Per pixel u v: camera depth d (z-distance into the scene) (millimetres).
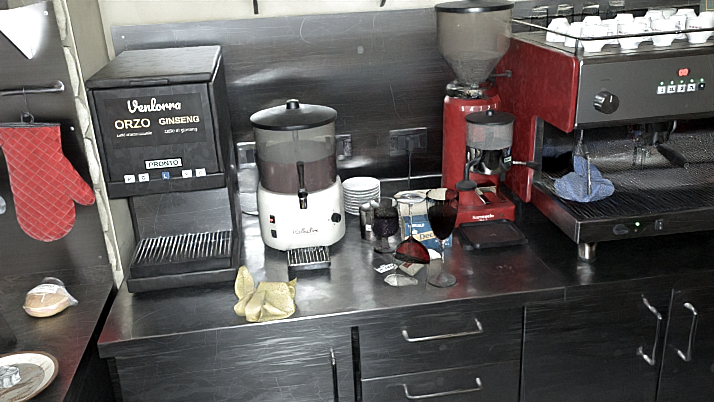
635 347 1611
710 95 1506
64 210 1550
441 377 1558
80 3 1578
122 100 1369
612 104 1442
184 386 1459
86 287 1683
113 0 1756
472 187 1603
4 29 1341
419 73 1942
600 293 1512
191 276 1539
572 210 1698
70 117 1539
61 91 1483
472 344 1536
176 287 1545
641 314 1577
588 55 1453
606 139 1758
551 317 1541
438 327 1504
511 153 1655
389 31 1883
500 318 1521
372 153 2011
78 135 1556
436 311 1464
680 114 1514
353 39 1876
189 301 1509
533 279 1530
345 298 1487
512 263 1609
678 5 1904
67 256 1662
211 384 1468
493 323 1523
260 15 1824
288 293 1455
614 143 1766
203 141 1425
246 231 1869
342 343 1481
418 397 1520
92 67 1622
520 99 1743
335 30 1859
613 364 1621
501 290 1489
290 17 1828
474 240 1705
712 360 1662
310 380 1505
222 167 1454
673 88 1482
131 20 1780
